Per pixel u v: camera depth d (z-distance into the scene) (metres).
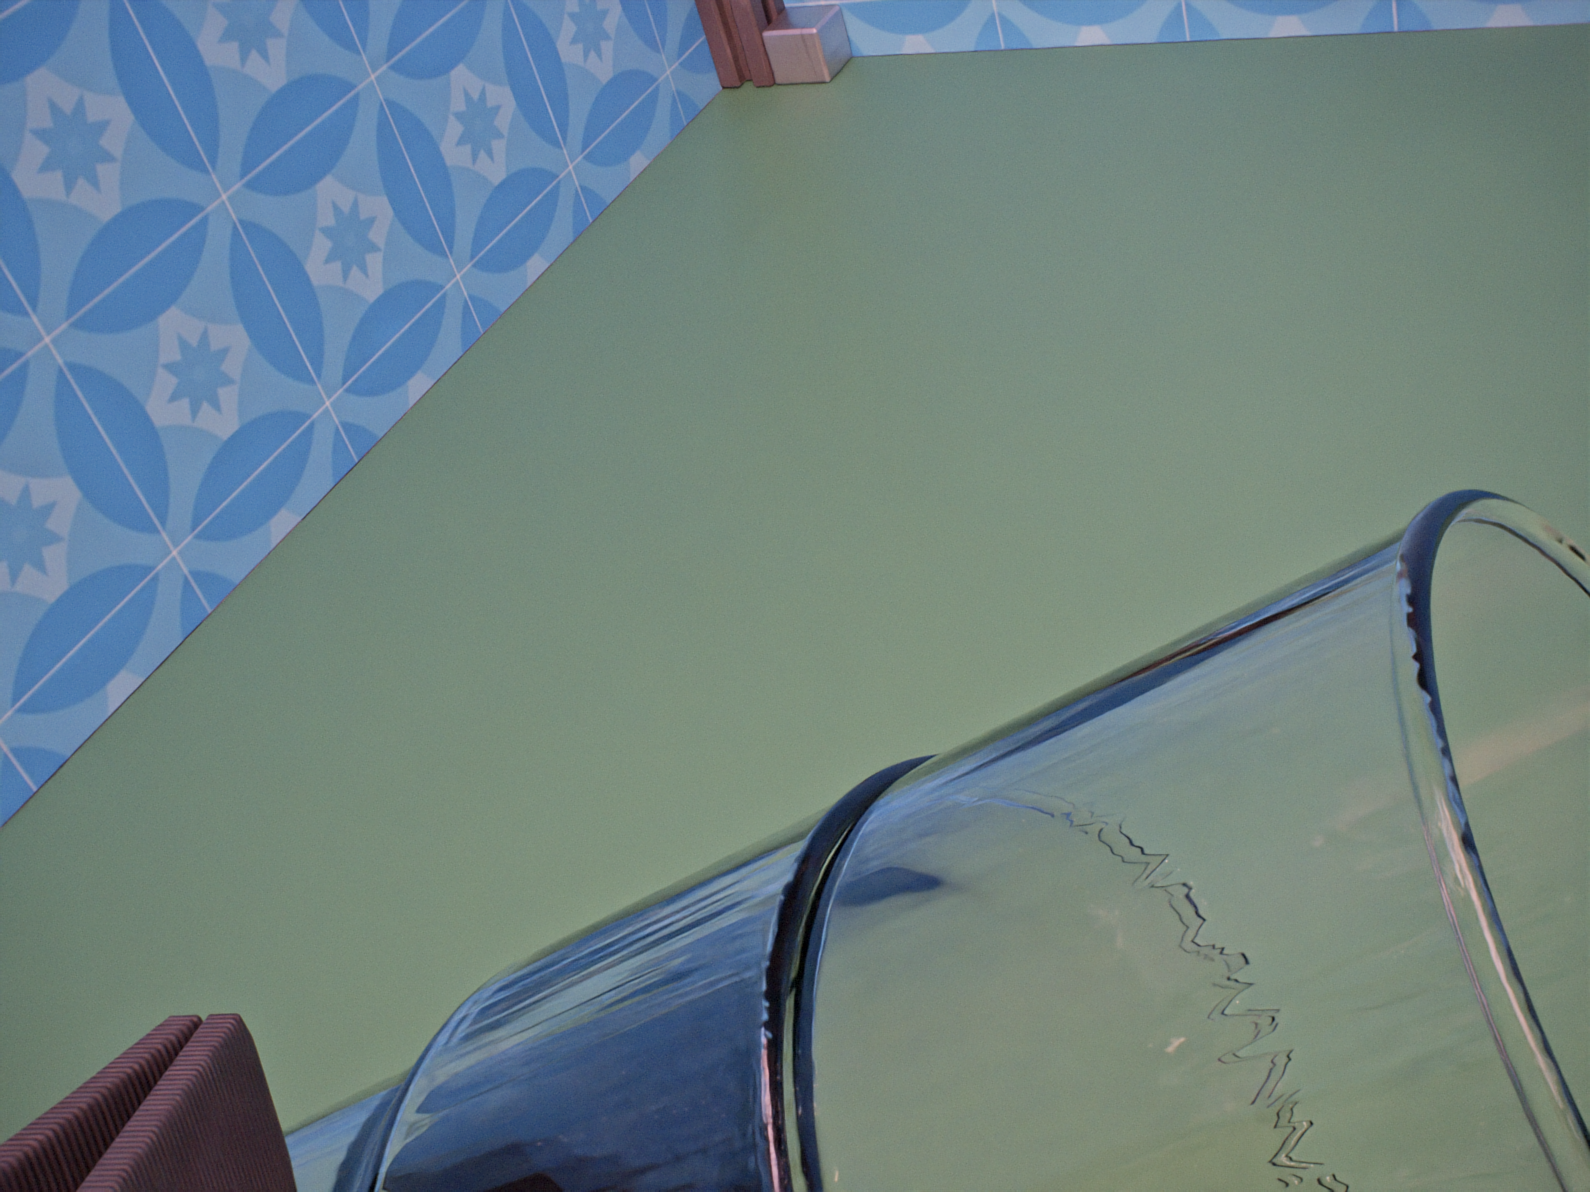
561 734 0.533
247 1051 0.095
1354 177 0.656
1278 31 0.758
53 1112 0.088
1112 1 0.783
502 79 0.737
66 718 0.587
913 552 0.555
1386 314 0.586
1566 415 0.524
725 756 0.506
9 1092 0.479
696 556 0.583
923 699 0.503
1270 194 0.663
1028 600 0.524
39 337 0.564
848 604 0.544
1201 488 0.542
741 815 0.487
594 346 0.709
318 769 0.550
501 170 0.742
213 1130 0.091
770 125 0.826
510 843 0.502
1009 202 0.710
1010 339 0.634
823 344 0.664
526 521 0.626
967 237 0.698
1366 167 0.660
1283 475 0.537
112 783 0.572
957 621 0.525
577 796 0.510
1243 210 0.659
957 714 0.495
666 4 0.828
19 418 0.561
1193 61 0.763
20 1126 0.469
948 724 0.493
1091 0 0.787
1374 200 0.641
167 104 0.597
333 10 0.655
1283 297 0.609
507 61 0.739
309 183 0.654
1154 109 0.738
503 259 0.749
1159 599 0.509
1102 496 0.552
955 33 0.829
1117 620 0.507
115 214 0.584
